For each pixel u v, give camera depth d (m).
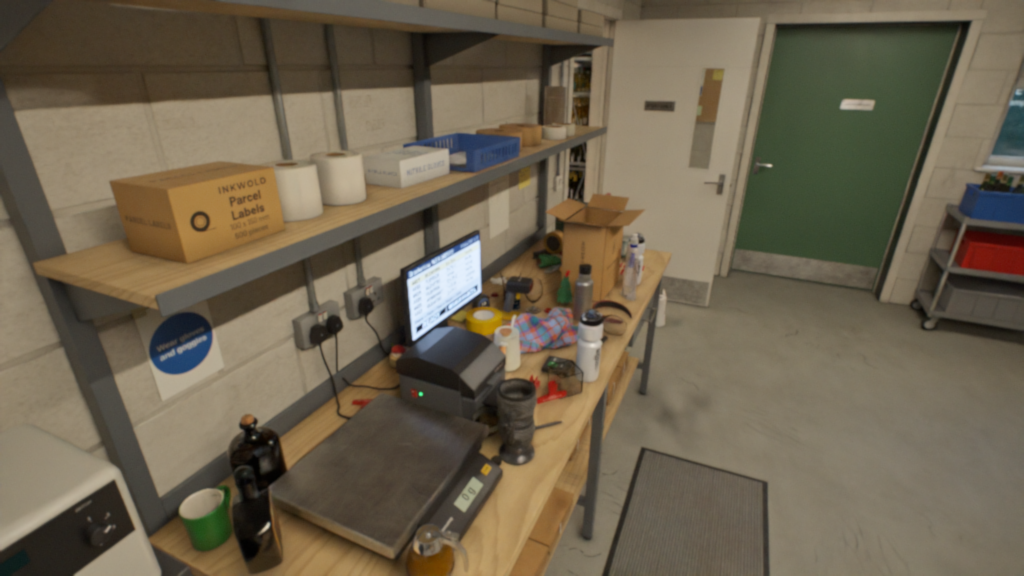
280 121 1.219
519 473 1.241
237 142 1.146
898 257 4.112
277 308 1.332
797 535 2.150
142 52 0.941
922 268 4.085
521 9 1.623
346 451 1.199
